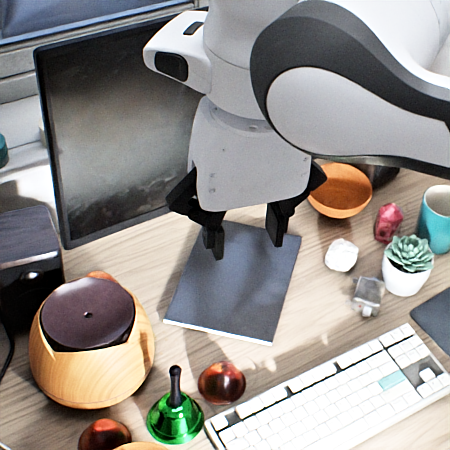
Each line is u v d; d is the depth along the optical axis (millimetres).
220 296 1315
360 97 479
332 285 1381
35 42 1255
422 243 1378
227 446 1121
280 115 498
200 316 1283
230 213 1457
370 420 1186
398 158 508
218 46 599
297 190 742
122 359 1104
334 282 1386
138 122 1028
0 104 1280
